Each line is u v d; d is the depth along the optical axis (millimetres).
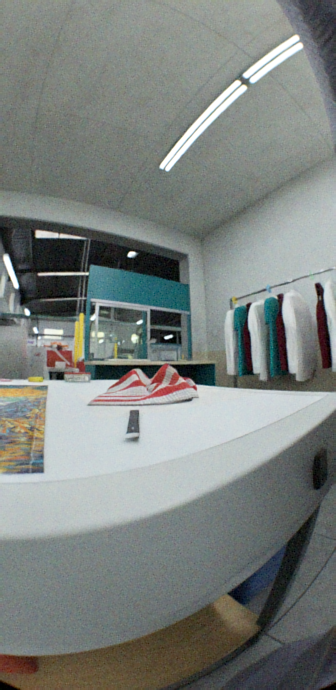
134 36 430
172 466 106
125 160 1708
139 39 461
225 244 2816
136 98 1007
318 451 152
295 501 126
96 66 645
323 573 359
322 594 259
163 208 2547
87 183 1965
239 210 2532
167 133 1402
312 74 528
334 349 1130
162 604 56
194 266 3136
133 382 413
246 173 1858
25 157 1369
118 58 608
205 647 137
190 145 1544
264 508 102
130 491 79
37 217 1956
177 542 68
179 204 2469
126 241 2646
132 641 157
